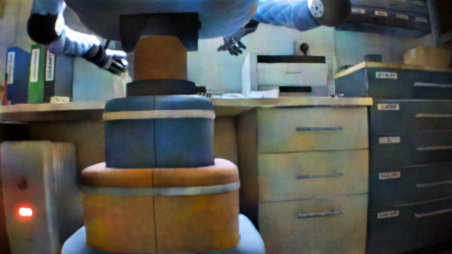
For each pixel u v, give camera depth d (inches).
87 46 37.04
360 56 72.94
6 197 46.67
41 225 47.13
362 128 47.26
